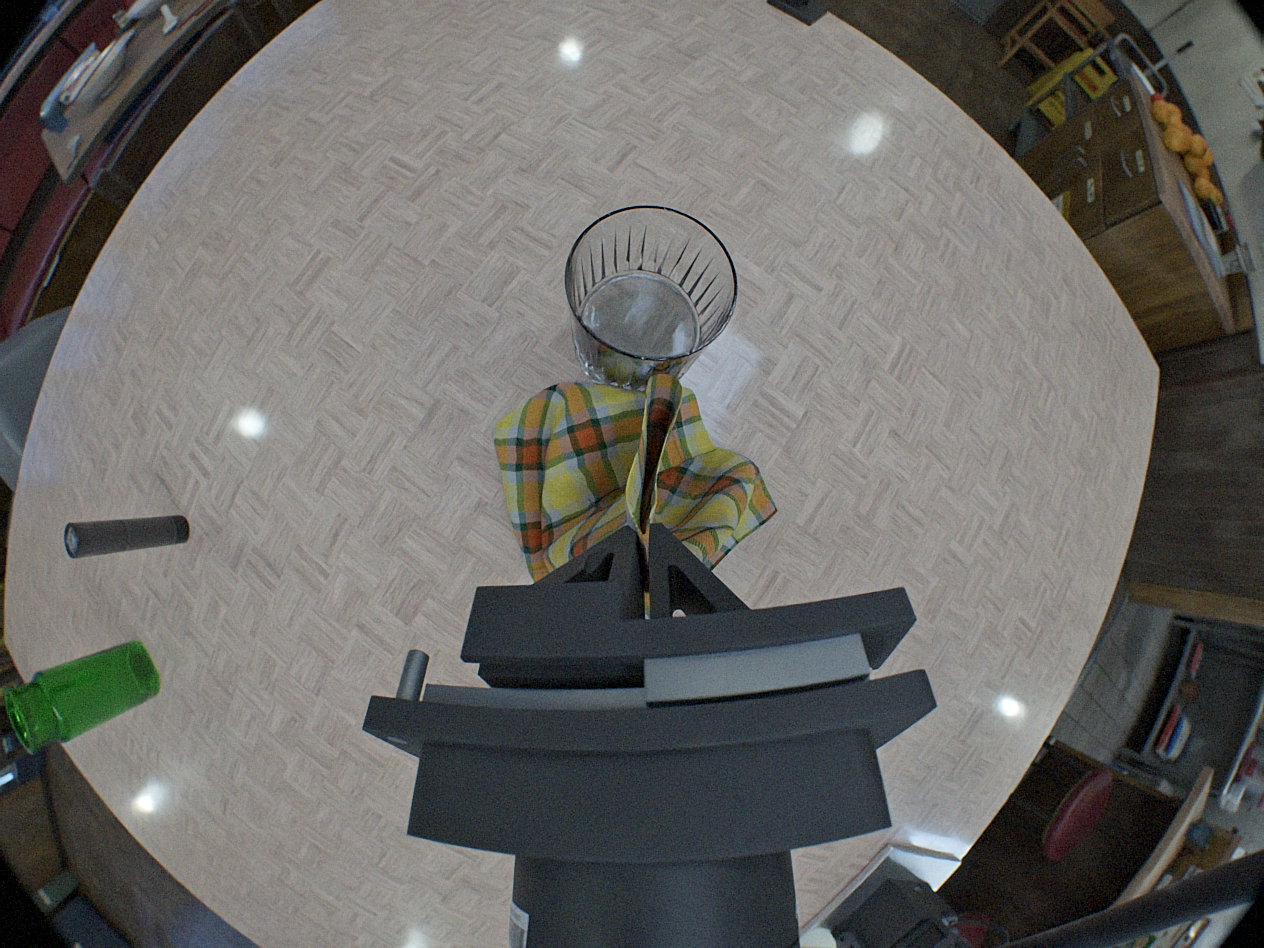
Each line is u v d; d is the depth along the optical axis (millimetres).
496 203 287
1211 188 382
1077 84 887
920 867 295
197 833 219
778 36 326
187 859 210
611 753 62
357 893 244
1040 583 330
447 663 271
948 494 318
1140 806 565
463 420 279
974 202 341
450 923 253
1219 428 530
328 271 271
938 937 200
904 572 310
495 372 283
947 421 321
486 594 85
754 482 268
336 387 270
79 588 218
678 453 276
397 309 277
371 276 275
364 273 275
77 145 279
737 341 302
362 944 236
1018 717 324
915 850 301
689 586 115
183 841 213
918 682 60
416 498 274
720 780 58
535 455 264
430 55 285
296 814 244
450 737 63
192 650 241
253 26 328
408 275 278
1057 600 334
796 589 299
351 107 276
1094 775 613
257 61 261
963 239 335
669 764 61
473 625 80
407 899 250
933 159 338
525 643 76
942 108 348
